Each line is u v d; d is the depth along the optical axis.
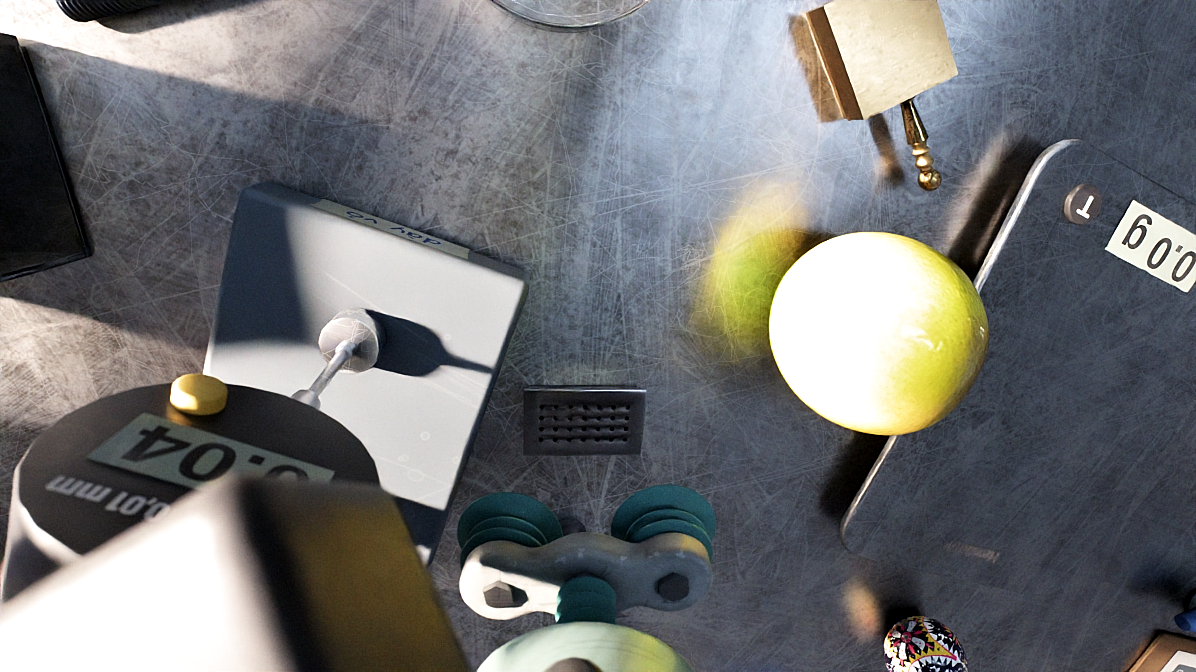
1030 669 0.370
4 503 0.248
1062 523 0.304
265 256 0.207
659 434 0.274
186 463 0.104
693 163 0.237
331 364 0.189
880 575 0.321
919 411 0.200
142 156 0.210
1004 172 0.253
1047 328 0.261
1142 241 0.253
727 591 0.310
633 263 0.247
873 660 0.345
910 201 0.252
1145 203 0.247
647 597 0.164
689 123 0.232
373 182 0.225
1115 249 0.252
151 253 0.222
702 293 0.255
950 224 0.258
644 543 0.166
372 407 0.230
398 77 0.214
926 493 0.283
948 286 0.195
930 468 0.278
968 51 0.234
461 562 0.172
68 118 0.203
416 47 0.211
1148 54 0.243
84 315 0.226
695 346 0.262
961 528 0.294
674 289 0.253
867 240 0.208
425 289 0.218
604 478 0.278
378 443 0.235
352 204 0.226
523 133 0.226
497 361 0.231
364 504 0.052
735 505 0.292
